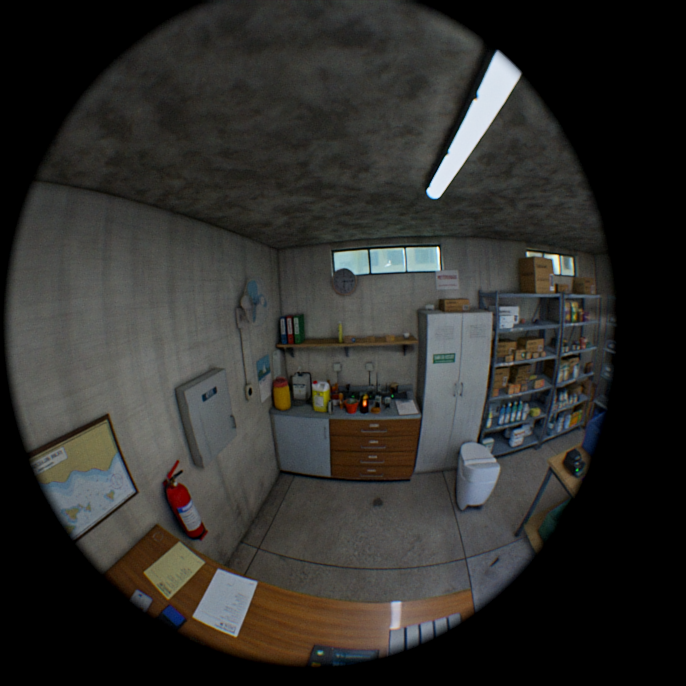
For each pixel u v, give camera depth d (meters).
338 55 0.326
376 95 0.467
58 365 0.472
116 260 0.786
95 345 0.675
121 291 0.829
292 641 0.310
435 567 1.000
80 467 0.465
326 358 2.808
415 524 1.528
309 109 0.544
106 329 0.741
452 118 0.489
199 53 0.251
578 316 1.382
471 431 1.985
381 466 2.138
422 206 1.411
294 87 0.442
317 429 2.278
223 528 1.342
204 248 1.474
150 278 1.016
